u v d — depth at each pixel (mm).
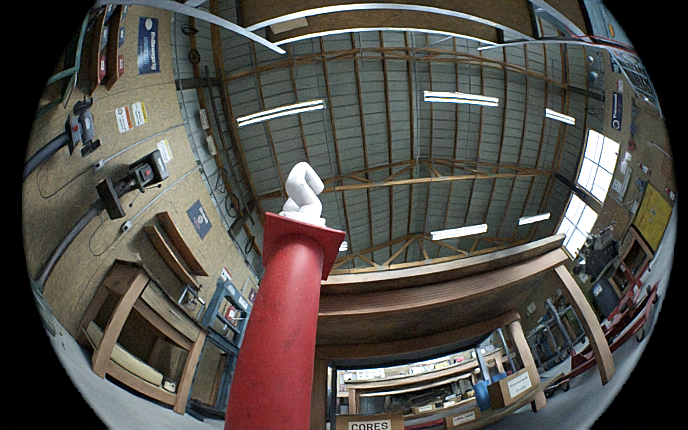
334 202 4622
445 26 776
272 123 3347
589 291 1801
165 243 1290
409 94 3857
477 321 984
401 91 3796
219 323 2003
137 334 784
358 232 5336
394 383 1950
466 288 636
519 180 4092
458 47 2985
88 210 515
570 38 235
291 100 3249
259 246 3865
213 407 976
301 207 709
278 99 3160
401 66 3484
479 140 3952
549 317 3005
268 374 223
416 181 3593
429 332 986
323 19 788
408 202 5380
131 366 397
